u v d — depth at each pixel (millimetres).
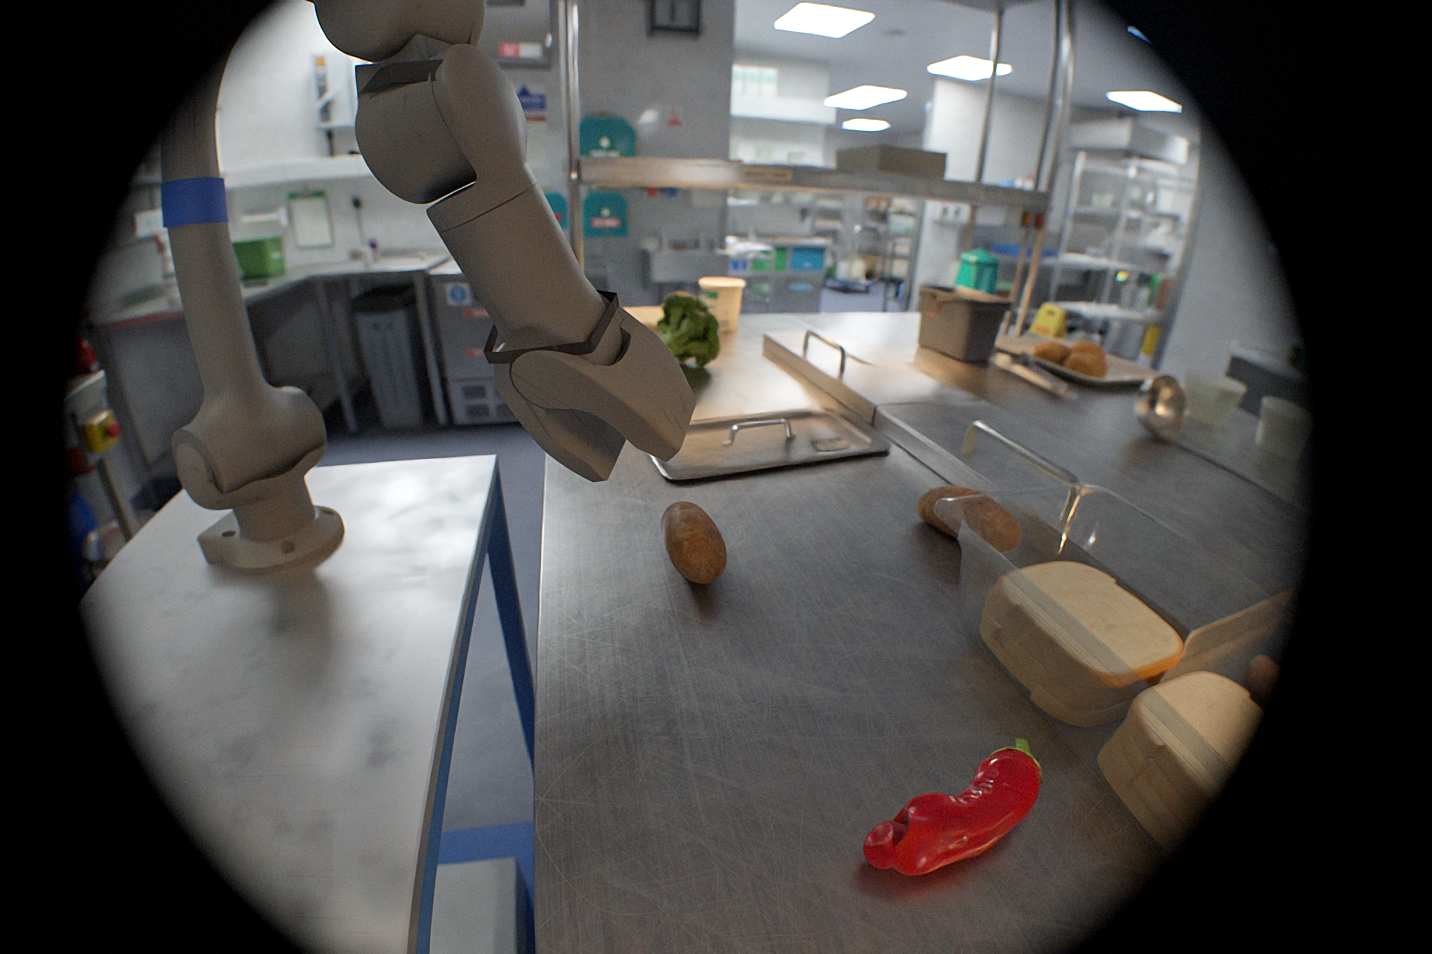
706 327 1017
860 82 5593
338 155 2865
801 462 690
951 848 239
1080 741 319
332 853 234
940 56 4318
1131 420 873
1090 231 6047
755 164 1099
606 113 3030
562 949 220
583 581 465
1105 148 5693
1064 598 370
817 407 860
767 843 270
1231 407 977
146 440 2158
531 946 771
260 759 276
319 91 2605
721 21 2972
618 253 3464
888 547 521
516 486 2468
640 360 360
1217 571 425
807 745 325
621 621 422
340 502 541
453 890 761
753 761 315
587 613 429
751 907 240
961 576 481
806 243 5099
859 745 325
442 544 480
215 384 382
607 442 414
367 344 2796
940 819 248
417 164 261
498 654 1549
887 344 1299
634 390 342
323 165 2792
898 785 299
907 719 342
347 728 303
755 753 320
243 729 292
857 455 713
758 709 350
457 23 256
